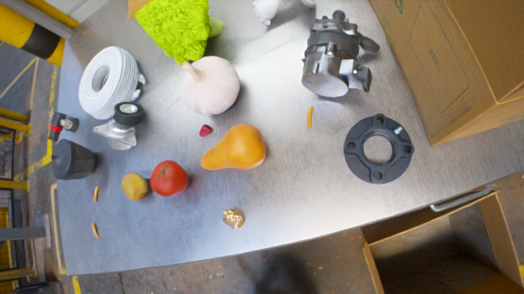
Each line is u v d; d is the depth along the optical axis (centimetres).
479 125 24.3
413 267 96.7
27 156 203.5
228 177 42.1
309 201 37.6
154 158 47.5
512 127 29.8
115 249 47.5
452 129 25.1
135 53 54.9
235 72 40.2
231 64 41.3
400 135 33.9
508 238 51.5
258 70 43.7
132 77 49.6
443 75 23.5
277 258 116.0
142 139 49.3
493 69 15.0
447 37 20.1
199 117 45.8
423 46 25.9
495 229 58.3
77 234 52.0
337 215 36.0
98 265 48.5
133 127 46.7
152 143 48.3
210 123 44.8
